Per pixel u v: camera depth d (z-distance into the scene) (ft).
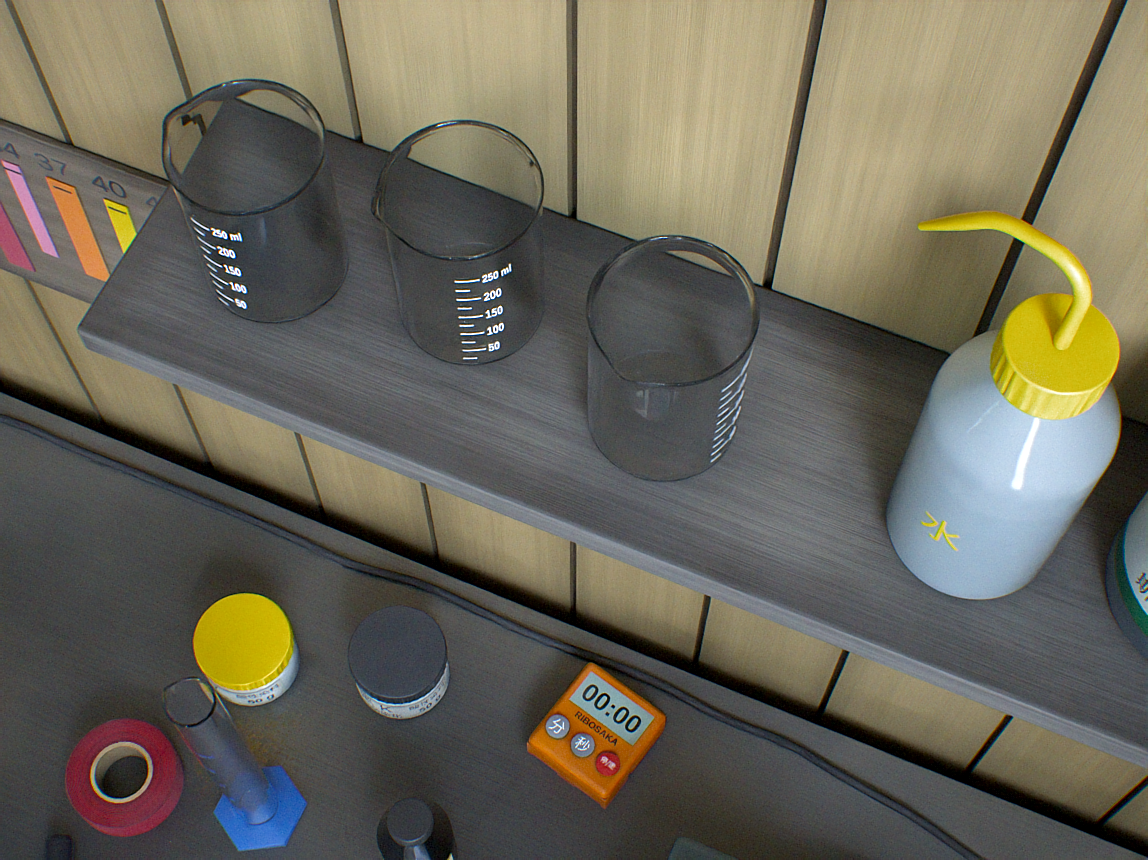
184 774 4.023
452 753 4.045
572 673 4.133
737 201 2.507
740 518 2.490
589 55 2.356
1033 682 2.377
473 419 2.564
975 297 2.466
